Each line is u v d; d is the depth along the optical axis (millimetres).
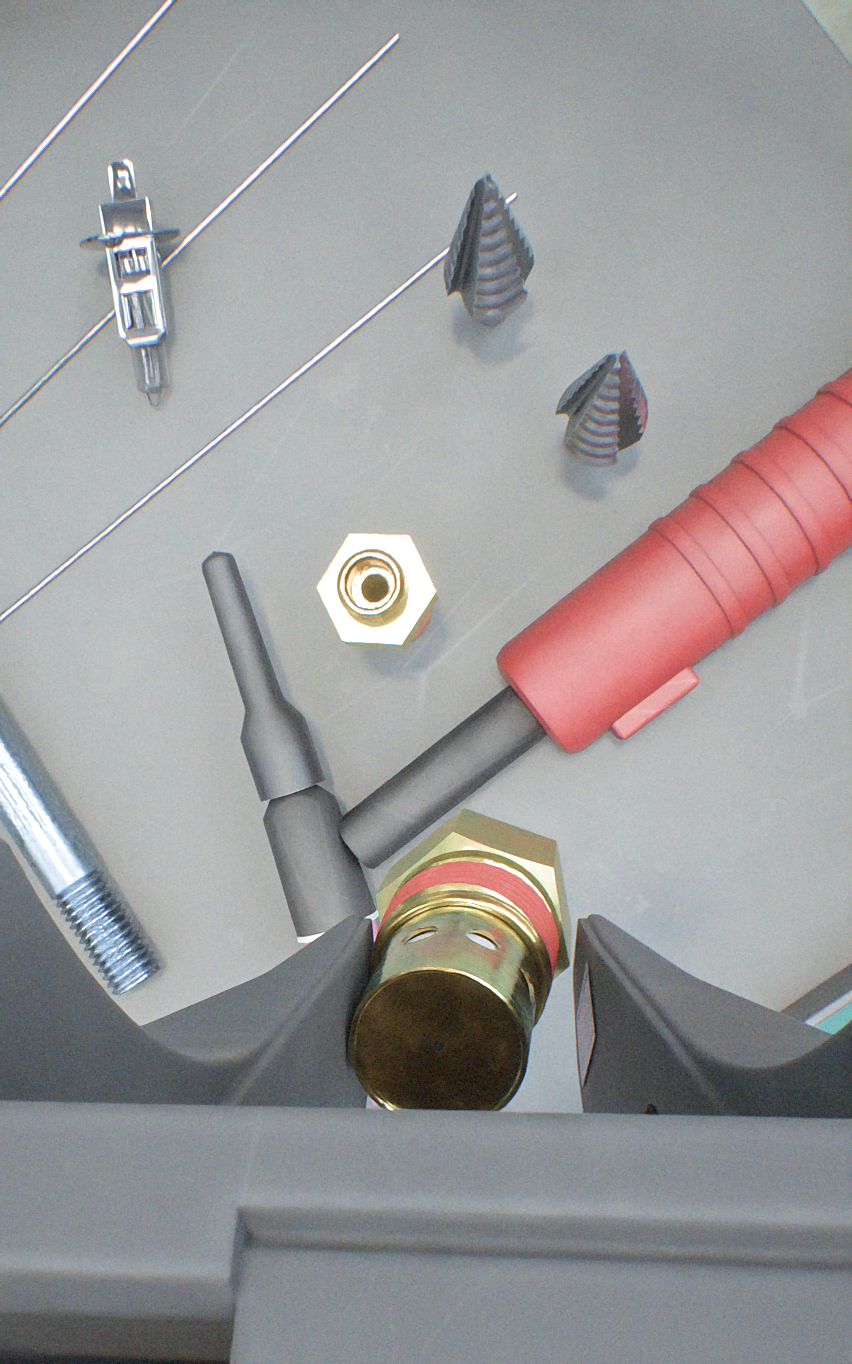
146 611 332
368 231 308
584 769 318
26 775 330
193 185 313
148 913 344
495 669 318
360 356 312
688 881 318
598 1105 134
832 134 287
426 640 320
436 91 300
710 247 295
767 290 294
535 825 323
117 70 312
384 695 324
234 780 334
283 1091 97
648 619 281
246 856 337
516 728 298
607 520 308
